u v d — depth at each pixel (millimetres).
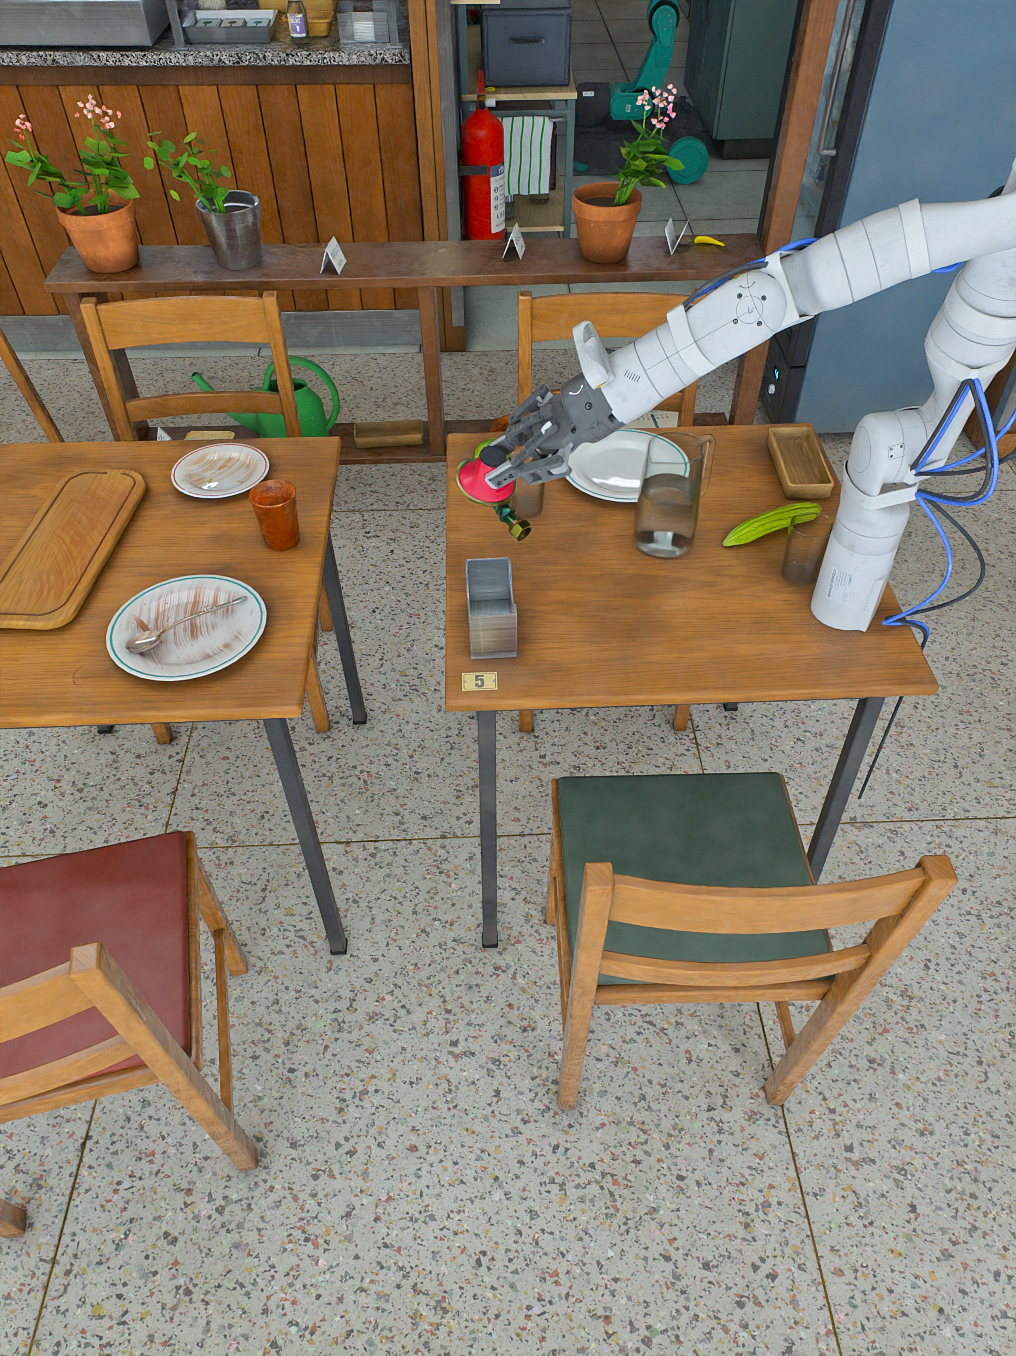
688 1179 1620
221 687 1371
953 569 2719
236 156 3179
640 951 1405
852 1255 1544
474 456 1711
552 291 3968
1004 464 3076
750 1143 1659
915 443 1229
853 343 2934
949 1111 1696
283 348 2069
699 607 1485
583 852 1523
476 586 1472
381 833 2104
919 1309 1496
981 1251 1550
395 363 3557
